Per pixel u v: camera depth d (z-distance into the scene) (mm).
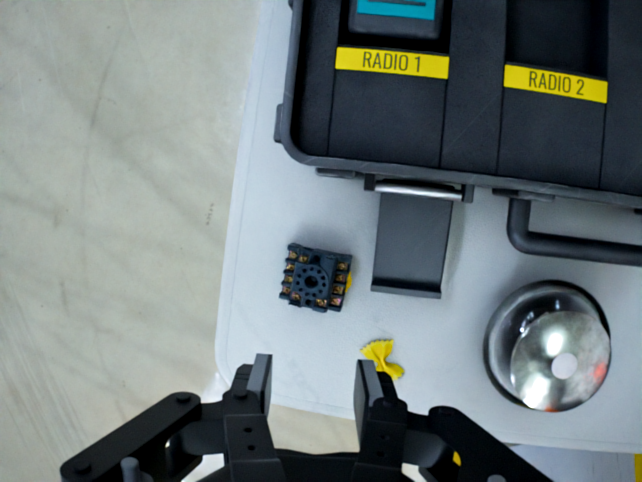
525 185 267
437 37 275
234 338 405
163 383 1241
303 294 361
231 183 1154
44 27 1183
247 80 1121
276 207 387
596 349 299
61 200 1228
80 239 1231
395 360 387
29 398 1324
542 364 304
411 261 347
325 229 384
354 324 389
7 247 1273
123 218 1205
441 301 377
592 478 788
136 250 1209
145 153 1177
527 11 293
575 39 290
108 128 1185
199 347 1213
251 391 167
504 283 368
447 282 375
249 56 1114
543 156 275
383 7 273
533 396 310
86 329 1259
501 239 365
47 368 1298
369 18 276
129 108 1171
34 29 1189
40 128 1216
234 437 128
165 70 1147
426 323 380
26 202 1247
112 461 117
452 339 379
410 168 275
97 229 1220
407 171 276
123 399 1267
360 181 376
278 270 393
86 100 1186
